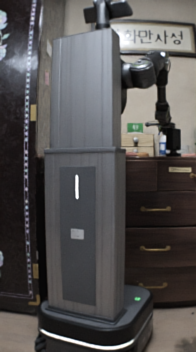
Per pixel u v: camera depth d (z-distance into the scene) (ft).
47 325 3.244
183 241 4.782
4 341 3.780
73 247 3.250
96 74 3.137
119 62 3.262
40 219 4.778
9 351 3.517
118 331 2.970
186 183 4.829
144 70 3.470
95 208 3.136
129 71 3.560
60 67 3.314
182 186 4.835
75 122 3.253
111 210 3.066
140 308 3.475
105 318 3.121
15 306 4.816
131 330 3.066
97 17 3.708
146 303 3.619
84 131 3.213
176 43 6.234
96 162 3.116
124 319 3.194
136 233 4.829
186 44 6.219
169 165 4.838
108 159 3.062
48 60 5.116
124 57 6.373
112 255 3.076
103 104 3.116
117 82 3.205
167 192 4.855
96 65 3.133
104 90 3.106
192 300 5.048
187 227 4.779
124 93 3.762
